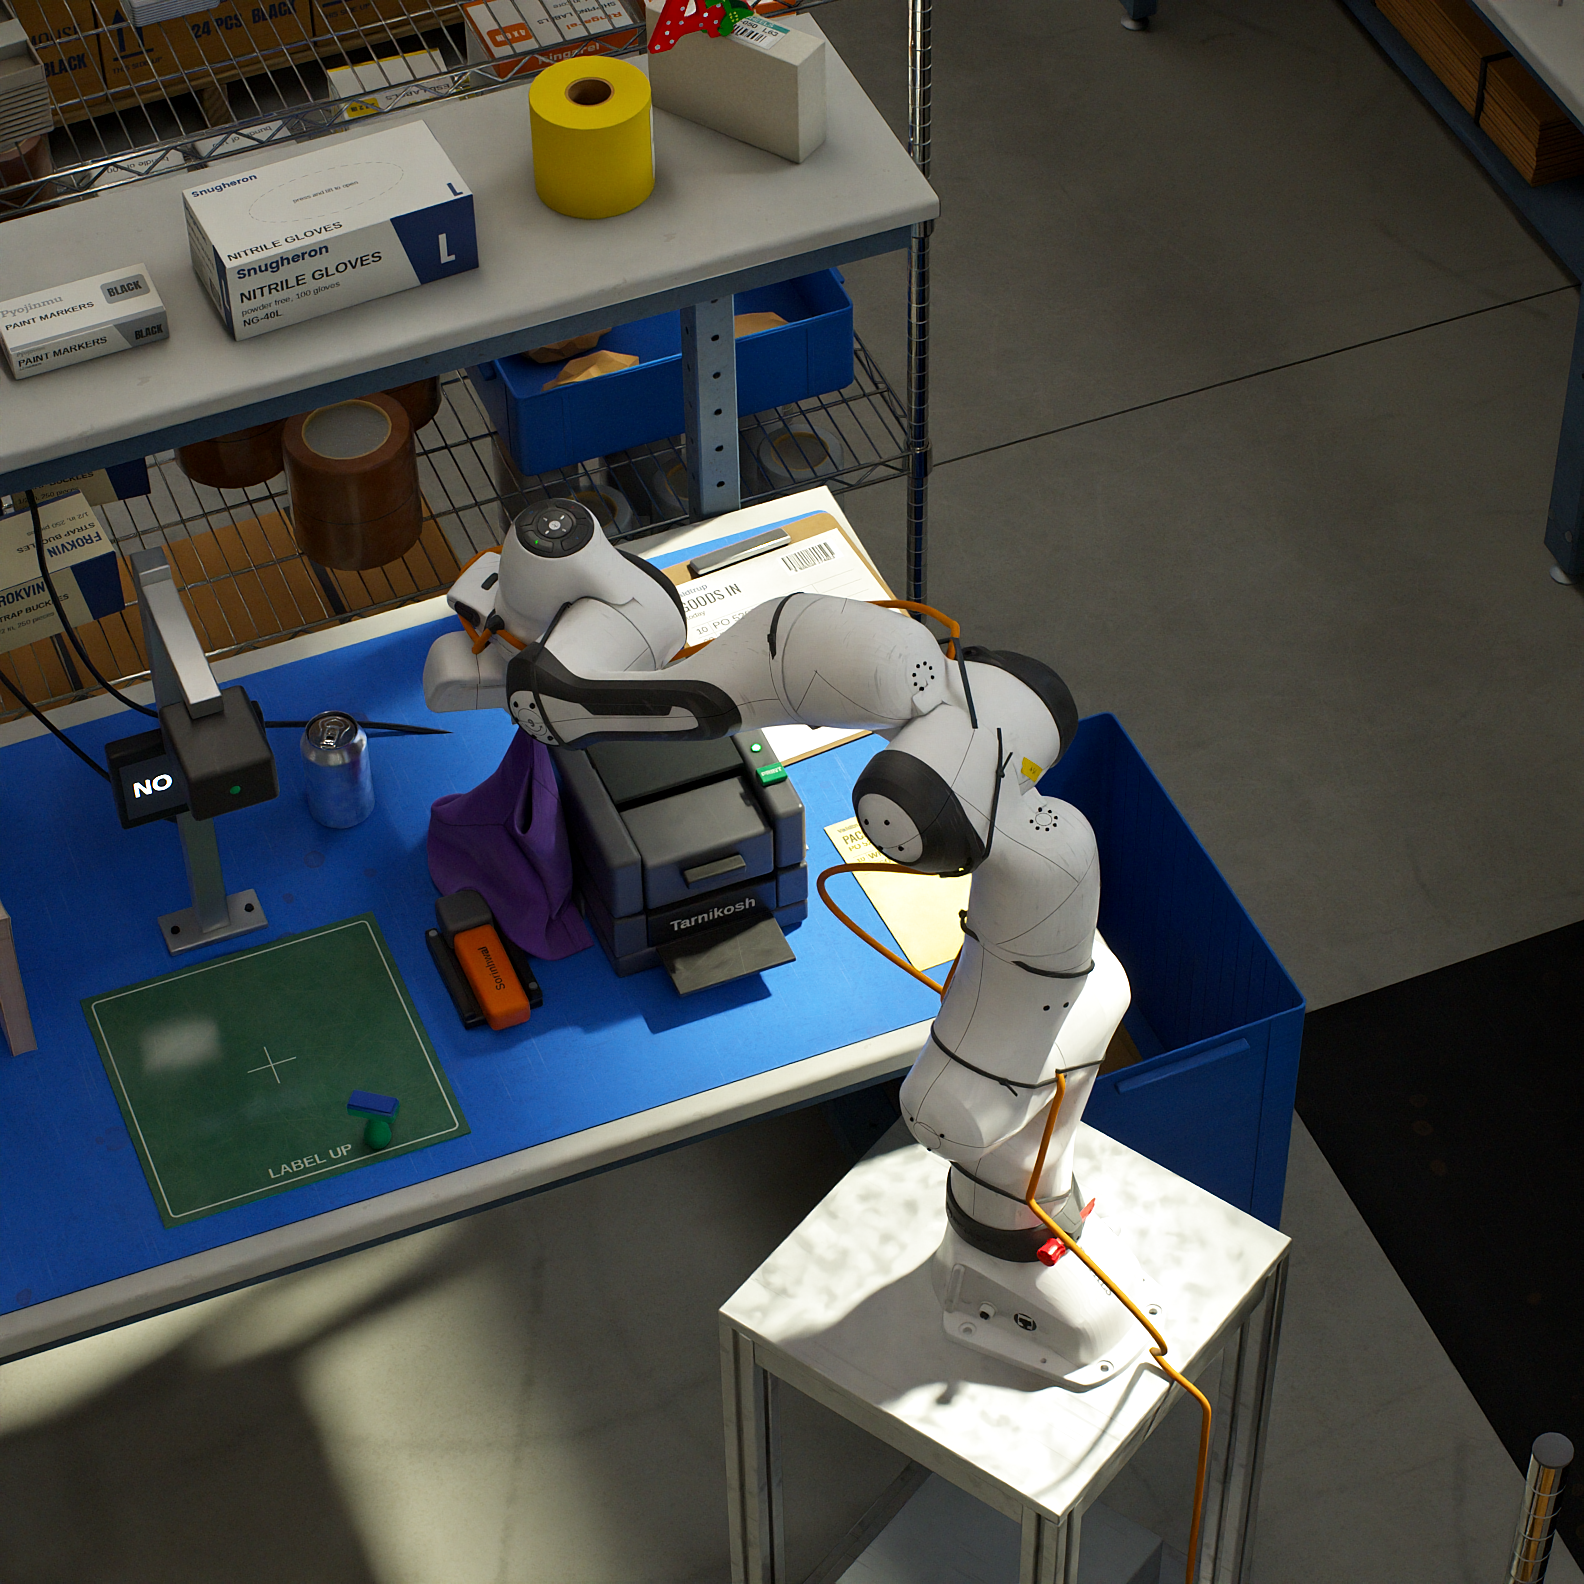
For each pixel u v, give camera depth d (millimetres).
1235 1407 4089
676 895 3923
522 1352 4756
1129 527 5688
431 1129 3857
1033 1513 3724
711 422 4338
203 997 3973
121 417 3611
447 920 3979
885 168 3831
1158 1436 4660
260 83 6422
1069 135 6292
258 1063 3915
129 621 4963
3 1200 3810
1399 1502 4590
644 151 3766
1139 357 5933
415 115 3901
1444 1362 4721
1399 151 6256
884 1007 3954
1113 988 3648
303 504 4640
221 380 3642
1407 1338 4745
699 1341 4763
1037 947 3452
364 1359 4752
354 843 4112
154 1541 4583
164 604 3665
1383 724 5422
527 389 4885
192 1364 4750
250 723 3589
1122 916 5034
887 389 4899
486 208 3801
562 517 3628
